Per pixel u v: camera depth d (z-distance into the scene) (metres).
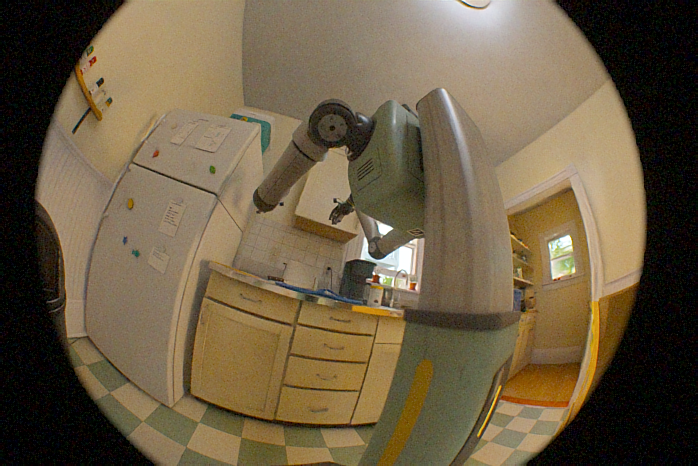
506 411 0.421
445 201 0.205
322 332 0.800
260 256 1.379
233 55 1.069
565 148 0.734
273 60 1.268
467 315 0.117
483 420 0.072
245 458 0.209
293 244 1.498
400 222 0.403
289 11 0.787
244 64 1.291
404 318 0.177
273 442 0.392
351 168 0.433
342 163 1.545
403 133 0.338
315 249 1.542
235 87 1.437
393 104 0.368
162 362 0.362
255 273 1.309
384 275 1.726
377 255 0.731
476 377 0.085
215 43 0.758
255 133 0.898
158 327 0.423
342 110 0.344
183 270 0.559
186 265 0.574
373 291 1.120
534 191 1.156
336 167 1.511
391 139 0.317
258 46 1.107
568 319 0.826
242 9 0.679
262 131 1.141
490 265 0.145
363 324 0.872
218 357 0.595
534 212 2.043
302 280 1.236
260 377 0.625
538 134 1.058
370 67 1.245
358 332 0.849
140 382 0.232
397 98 1.477
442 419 0.075
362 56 1.158
